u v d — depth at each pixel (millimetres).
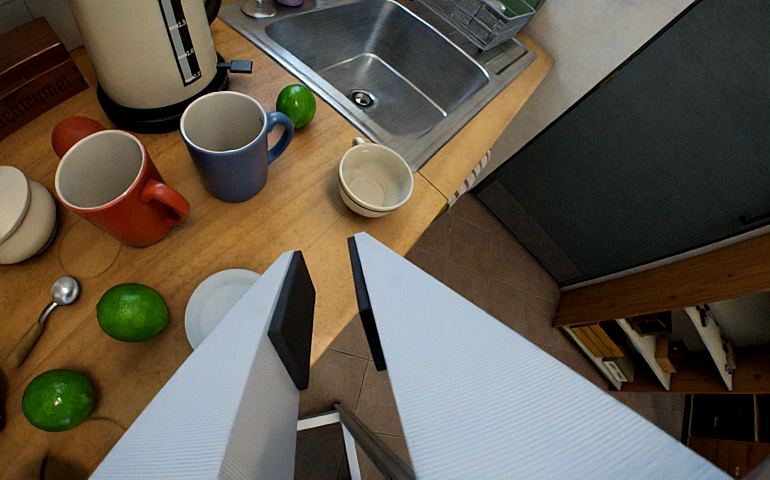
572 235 1410
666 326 1092
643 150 897
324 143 359
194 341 219
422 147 417
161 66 223
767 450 1075
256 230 288
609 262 1343
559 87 972
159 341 218
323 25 524
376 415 1069
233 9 398
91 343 193
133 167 222
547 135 1152
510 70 665
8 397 144
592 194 1183
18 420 142
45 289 188
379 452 536
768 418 1311
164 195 190
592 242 1347
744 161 633
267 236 291
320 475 911
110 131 177
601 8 682
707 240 888
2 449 126
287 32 467
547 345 1514
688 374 1159
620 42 715
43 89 213
